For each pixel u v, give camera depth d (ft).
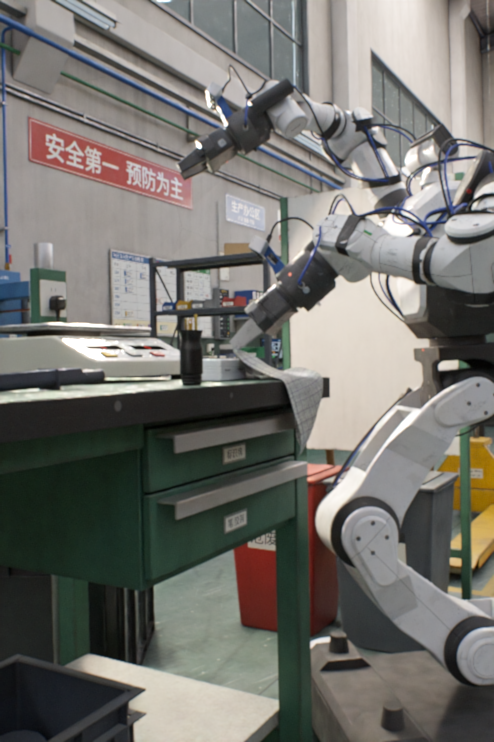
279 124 5.046
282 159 28.264
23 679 4.226
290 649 4.526
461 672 4.677
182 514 3.217
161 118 22.084
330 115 5.443
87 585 5.571
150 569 3.203
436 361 4.762
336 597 7.967
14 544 3.618
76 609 5.462
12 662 4.222
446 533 7.228
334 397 8.658
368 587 4.577
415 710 4.740
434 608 4.756
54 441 2.718
